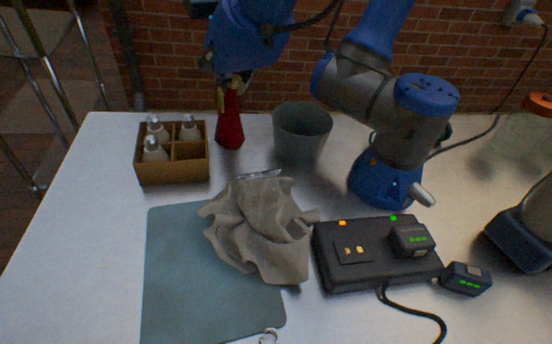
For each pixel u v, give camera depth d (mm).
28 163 1599
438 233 515
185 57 1844
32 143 1700
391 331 394
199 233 455
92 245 428
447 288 446
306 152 566
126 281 398
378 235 453
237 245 410
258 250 444
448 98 421
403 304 421
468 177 626
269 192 442
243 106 2145
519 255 474
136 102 1857
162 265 414
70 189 489
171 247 434
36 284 384
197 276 409
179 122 567
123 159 548
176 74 1909
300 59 1966
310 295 413
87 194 486
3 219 1364
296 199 530
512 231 476
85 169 521
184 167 502
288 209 501
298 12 1765
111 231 446
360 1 1778
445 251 491
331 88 494
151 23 1689
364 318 401
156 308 376
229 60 400
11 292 375
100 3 1591
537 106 616
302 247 398
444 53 2105
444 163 649
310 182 563
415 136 447
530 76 2366
